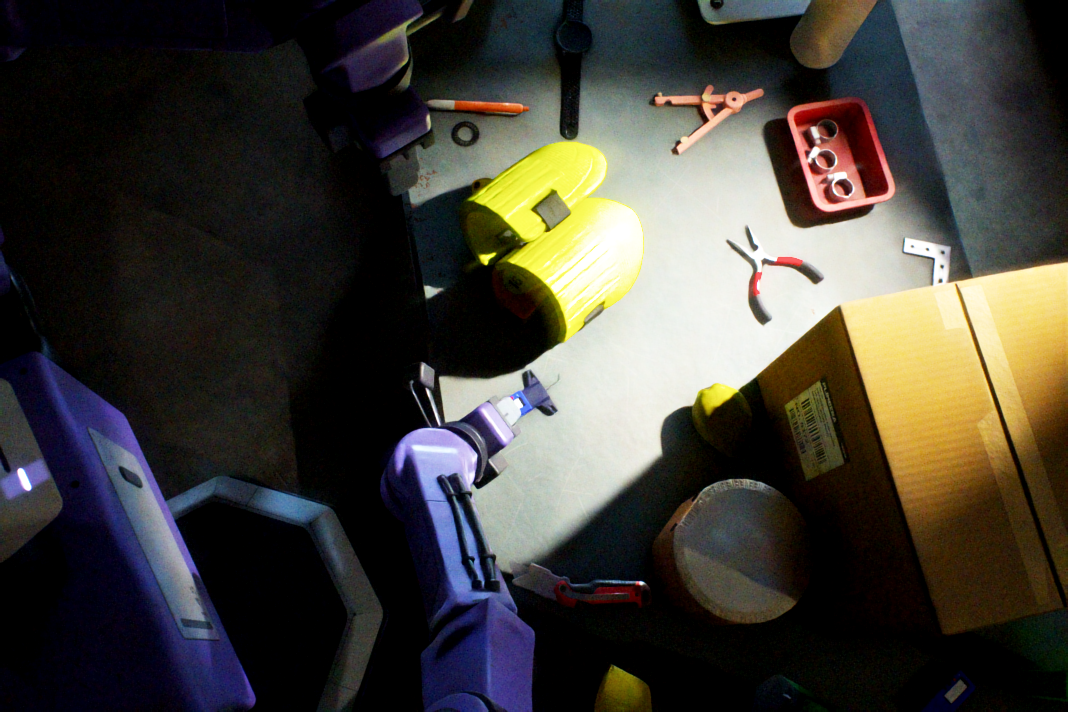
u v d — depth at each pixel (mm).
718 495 1098
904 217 1353
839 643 1196
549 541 1194
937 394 989
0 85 2194
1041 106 2435
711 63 1387
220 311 2110
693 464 1236
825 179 1353
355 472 2049
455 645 756
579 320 1205
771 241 1325
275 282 2138
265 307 2121
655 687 1162
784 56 1401
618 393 1250
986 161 2381
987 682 1196
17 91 2195
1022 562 953
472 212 1182
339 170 2219
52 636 797
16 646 793
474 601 775
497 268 1213
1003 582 947
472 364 1242
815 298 1309
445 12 748
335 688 1713
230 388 2069
